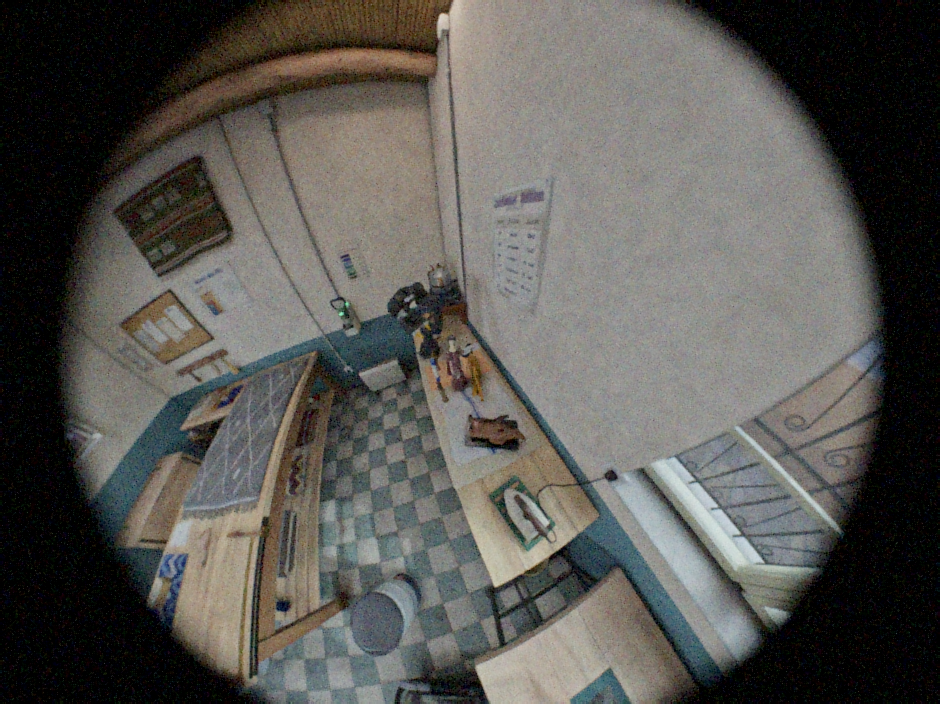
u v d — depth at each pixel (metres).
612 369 0.361
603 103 0.129
